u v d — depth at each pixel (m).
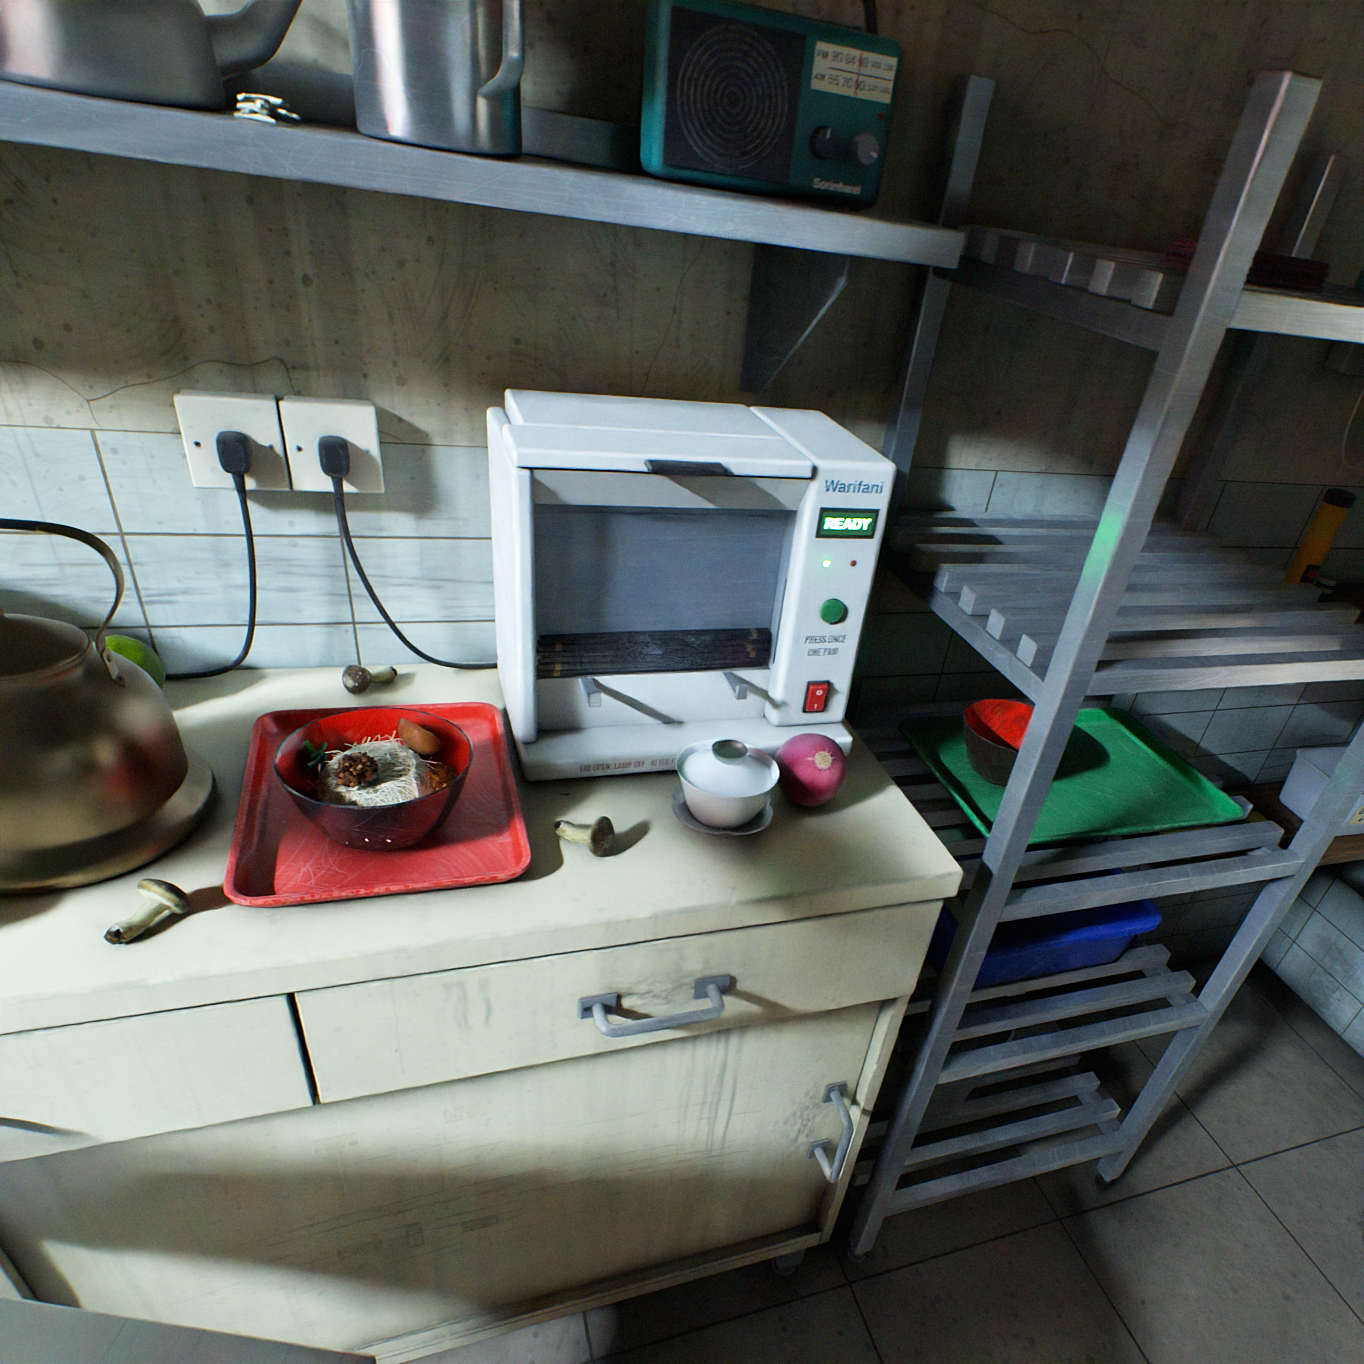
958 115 0.903
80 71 0.590
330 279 0.842
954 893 0.917
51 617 0.930
